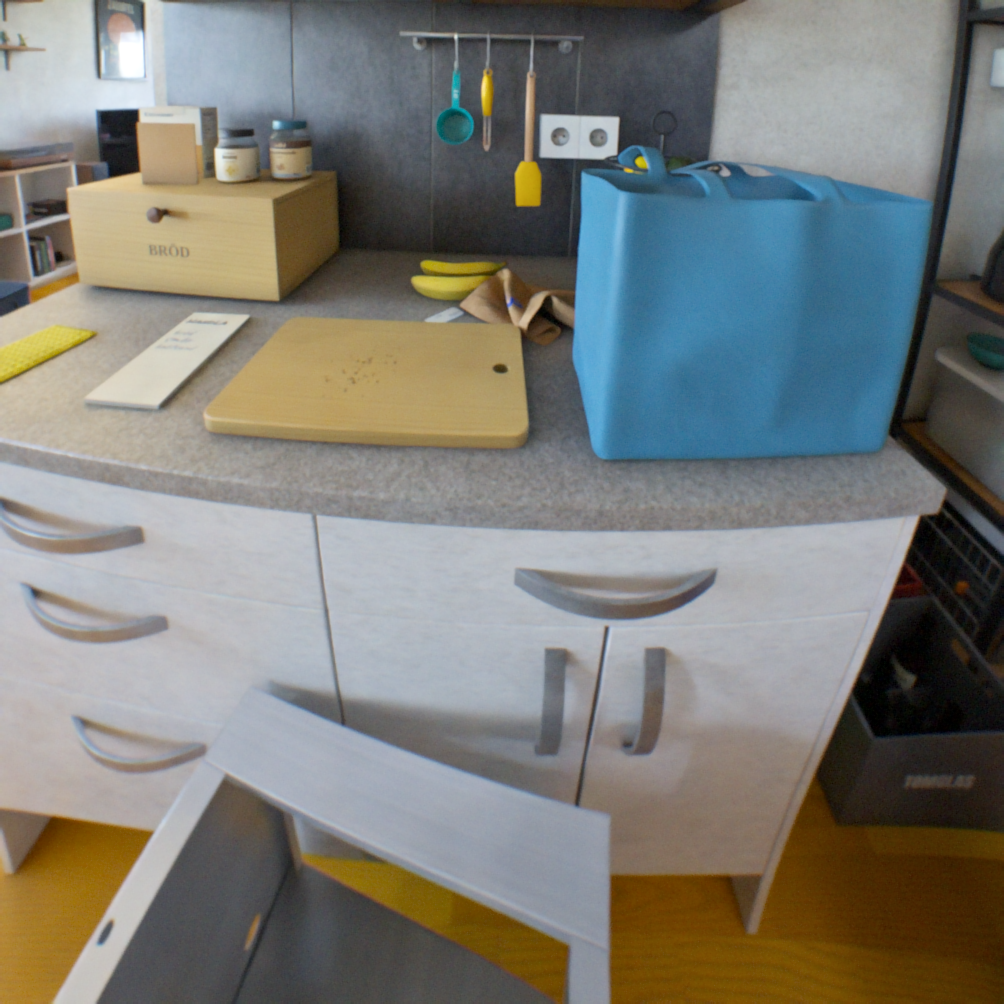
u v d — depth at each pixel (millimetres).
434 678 415
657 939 489
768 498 359
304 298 729
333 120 933
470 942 486
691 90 904
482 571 390
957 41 860
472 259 937
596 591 391
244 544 395
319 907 432
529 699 417
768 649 400
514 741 429
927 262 922
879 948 484
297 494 365
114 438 397
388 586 396
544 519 361
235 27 911
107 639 392
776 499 358
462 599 396
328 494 364
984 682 684
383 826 314
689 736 423
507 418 442
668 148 922
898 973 472
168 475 368
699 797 442
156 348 546
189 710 441
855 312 379
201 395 474
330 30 907
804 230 372
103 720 453
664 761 431
